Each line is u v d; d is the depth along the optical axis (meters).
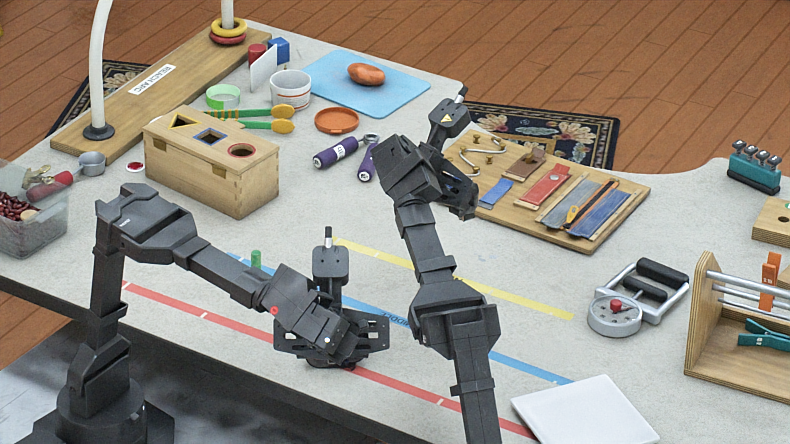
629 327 2.830
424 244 2.582
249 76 3.524
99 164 3.206
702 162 4.714
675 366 2.778
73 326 3.049
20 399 2.888
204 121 3.194
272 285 2.437
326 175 3.227
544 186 3.167
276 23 5.342
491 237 3.067
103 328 2.677
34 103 4.939
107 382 2.736
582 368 2.772
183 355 2.815
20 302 4.178
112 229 2.527
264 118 3.391
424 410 2.686
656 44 5.253
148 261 2.506
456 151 3.271
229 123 3.191
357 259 3.010
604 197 3.140
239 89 3.482
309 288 2.443
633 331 2.839
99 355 2.689
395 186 2.645
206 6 5.429
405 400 2.705
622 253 3.031
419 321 2.489
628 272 2.961
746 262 3.012
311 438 2.815
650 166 4.695
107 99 3.409
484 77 5.081
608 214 3.096
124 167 3.243
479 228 3.090
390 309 2.894
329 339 2.389
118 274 2.646
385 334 2.508
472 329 2.436
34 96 4.971
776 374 2.745
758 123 4.882
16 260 2.999
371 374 2.755
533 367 2.773
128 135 3.300
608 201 3.129
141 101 3.404
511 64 5.145
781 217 3.086
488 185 3.177
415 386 2.732
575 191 3.156
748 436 2.643
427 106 3.433
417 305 2.504
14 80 5.044
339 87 3.481
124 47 5.210
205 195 3.132
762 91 5.028
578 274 2.979
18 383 2.921
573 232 3.046
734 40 5.277
